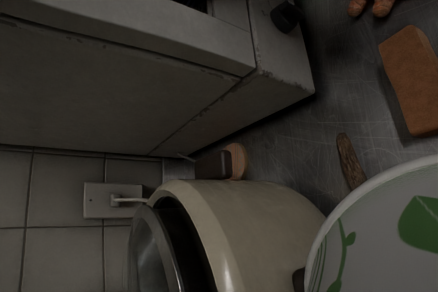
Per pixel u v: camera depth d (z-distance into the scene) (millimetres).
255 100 250
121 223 466
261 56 199
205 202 166
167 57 173
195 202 169
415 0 166
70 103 227
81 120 276
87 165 456
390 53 161
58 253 388
